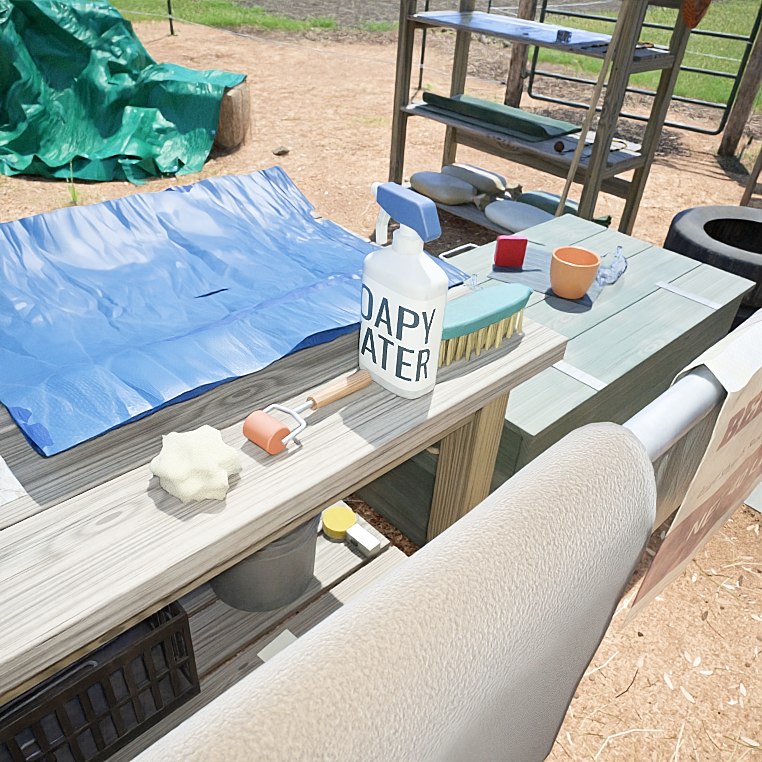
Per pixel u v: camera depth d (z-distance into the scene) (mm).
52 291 931
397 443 790
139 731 1073
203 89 4183
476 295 939
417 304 761
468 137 3731
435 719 403
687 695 1463
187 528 649
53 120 4150
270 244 1122
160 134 4142
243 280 1015
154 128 4113
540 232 2052
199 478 665
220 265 1045
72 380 725
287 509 697
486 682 435
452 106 3280
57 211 1023
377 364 847
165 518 658
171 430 766
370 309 817
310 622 1269
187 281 1002
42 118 4057
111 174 3800
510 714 526
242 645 1225
